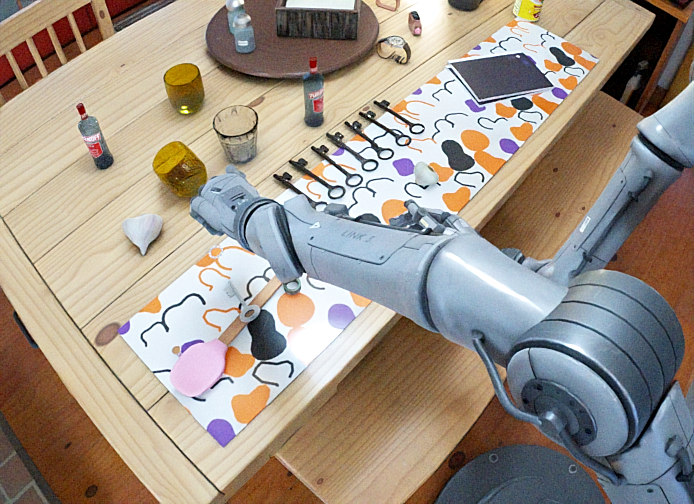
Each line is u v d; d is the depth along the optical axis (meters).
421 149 0.993
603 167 1.415
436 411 1.018
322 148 0.977
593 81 1.160
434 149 0.995
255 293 0.810
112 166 0.959
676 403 0.257
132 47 1.187
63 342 0.750
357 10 1.076
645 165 0.494
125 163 0.963
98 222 0.883
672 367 0.256
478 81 1.098
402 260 0.371
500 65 1.137
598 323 0.256
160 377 0.726
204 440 0.680
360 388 1.043
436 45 1.201
